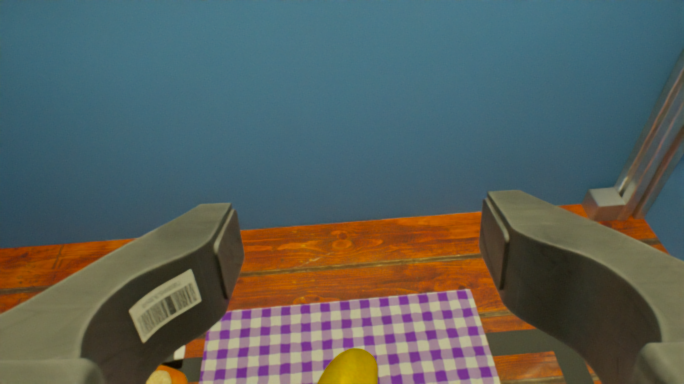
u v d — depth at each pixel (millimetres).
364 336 574
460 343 560
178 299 98
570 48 527
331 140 600
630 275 80
